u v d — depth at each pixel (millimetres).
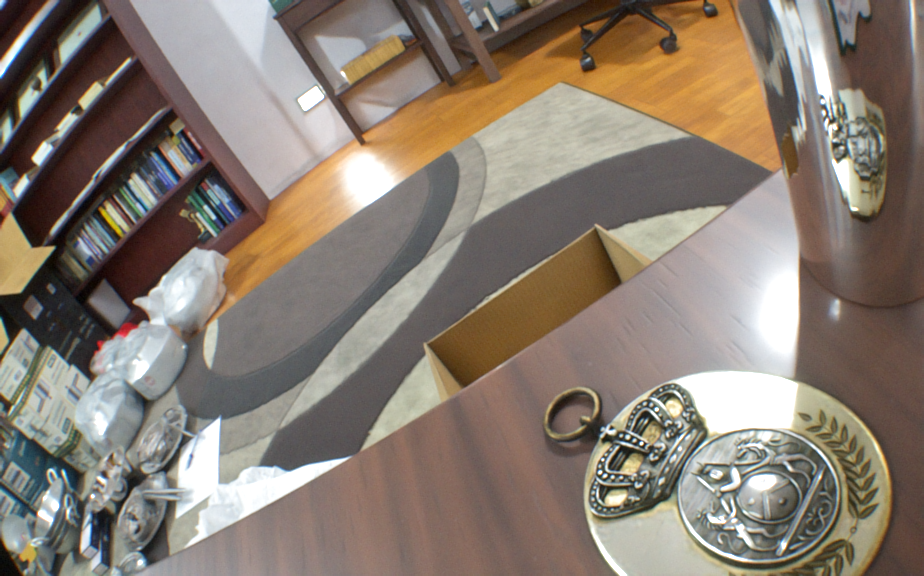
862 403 94
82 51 1667
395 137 2316
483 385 161
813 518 80
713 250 155
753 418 107
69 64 1642
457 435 150
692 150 1148
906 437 81
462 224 1394
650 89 1496
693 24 1762
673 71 1522
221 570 145
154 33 1992
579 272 803
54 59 1674
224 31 2155
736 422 108
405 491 142
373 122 2700
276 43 2298
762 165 1002
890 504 72
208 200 2394
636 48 1807
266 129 2502
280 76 2393
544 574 105
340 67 2457
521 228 1245
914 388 87
